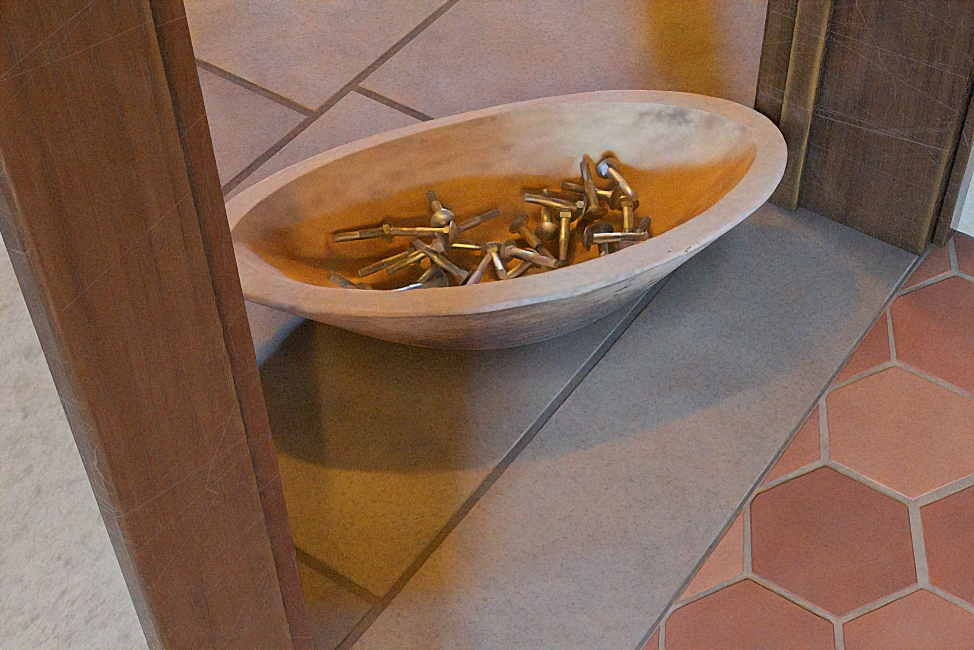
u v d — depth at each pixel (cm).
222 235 50.2
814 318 147.1
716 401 140.2
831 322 146.7
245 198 145.3
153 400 48.4
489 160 155.6
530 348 145.2
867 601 125.1
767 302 148.7
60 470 48.1
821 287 149.9
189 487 52.3
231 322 52.8
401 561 128.8
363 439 138.0
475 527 131.1
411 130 152.2
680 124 153.2
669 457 135.8
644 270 139.0
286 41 179.7
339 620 124.9
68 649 52.8
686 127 153.1
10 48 37.0
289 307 135.1
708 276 151.3
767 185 145.2
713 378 142.1
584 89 172.3
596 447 136.8
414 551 129.5
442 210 148.4
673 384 141.7
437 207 150.4
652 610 125.0
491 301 135.7
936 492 132.7
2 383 44.1
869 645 122.3
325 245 149.3
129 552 51.3
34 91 38.3
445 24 181.4
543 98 155.2
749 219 156.9
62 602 51.3
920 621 123.7
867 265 151.9
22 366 44.5
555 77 173.9
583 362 143.8
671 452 136.2
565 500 132.8
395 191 153.5
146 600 53.5
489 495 133.4
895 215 151.0
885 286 149.8
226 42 179.9
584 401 140.5
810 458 135.4
